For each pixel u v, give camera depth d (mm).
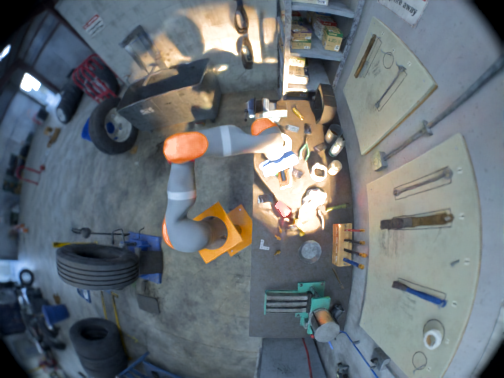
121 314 1745
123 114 1714
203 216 1122
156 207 2063
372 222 711
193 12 960
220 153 647
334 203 984
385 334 385
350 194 982
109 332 1374
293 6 489
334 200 988
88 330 1264
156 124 2094
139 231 1888
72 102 3170
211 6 922
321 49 821
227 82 2121
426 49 203
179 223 687
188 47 1430
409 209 440
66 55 4116
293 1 494
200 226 721
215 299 1711
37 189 3238
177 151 540
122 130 2198
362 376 389
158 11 834
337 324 493
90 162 2559
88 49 4973
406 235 443
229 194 1976
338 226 861
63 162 2916
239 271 1763
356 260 894
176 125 2336
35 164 4023
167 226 663
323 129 1105
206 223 868
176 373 1422
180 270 1836
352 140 992
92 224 2187
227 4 917
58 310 1512
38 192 3145
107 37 879
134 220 2069
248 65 1608
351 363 548
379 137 625
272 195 1041
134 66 1508
